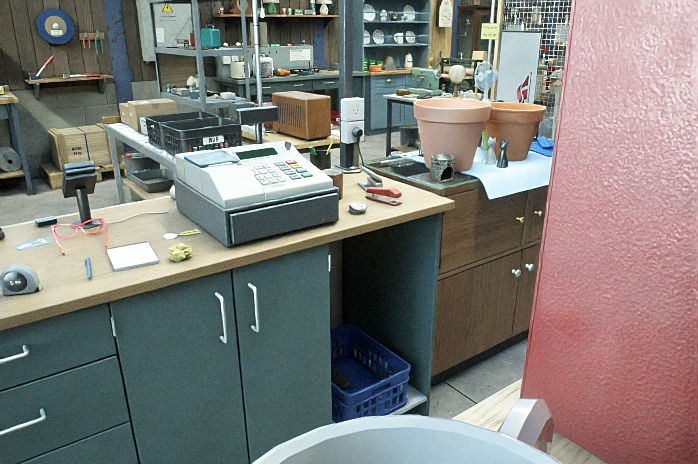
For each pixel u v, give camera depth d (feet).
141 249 4.654
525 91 8.873
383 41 25.519
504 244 7.637
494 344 8.251
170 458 4.845
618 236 0.670
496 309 8.000
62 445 4.201
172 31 19.500
